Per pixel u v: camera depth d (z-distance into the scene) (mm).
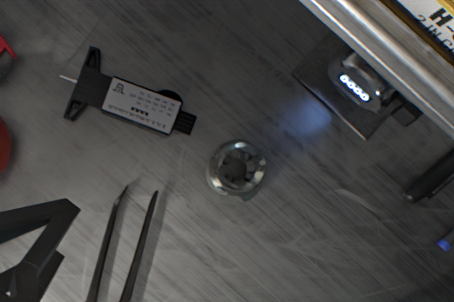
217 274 585
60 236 354
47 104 585
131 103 568
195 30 578
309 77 572
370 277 580
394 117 530
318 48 571
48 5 581
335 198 579
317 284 582
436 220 576
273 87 577
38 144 586
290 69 576
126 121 575
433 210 576
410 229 577
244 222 582
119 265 588
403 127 574
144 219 585
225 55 578
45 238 350
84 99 570
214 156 535
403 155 575
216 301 586
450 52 278
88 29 581
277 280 583
